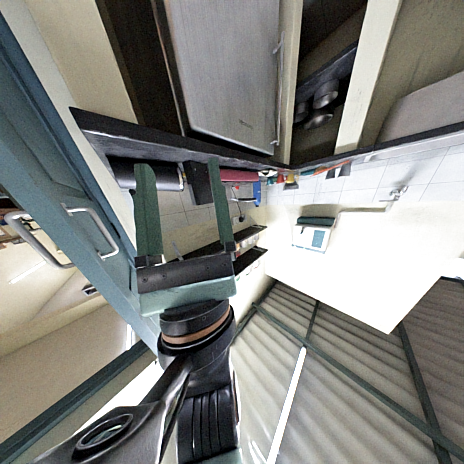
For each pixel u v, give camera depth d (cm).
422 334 124.3
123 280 38.8
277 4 39.2
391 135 49.1
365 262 99.0
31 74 39.1
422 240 74.4
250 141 44.5
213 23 27.1
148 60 32.0
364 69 45.5
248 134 42.9
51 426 61.6
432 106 41.4
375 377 102.1
